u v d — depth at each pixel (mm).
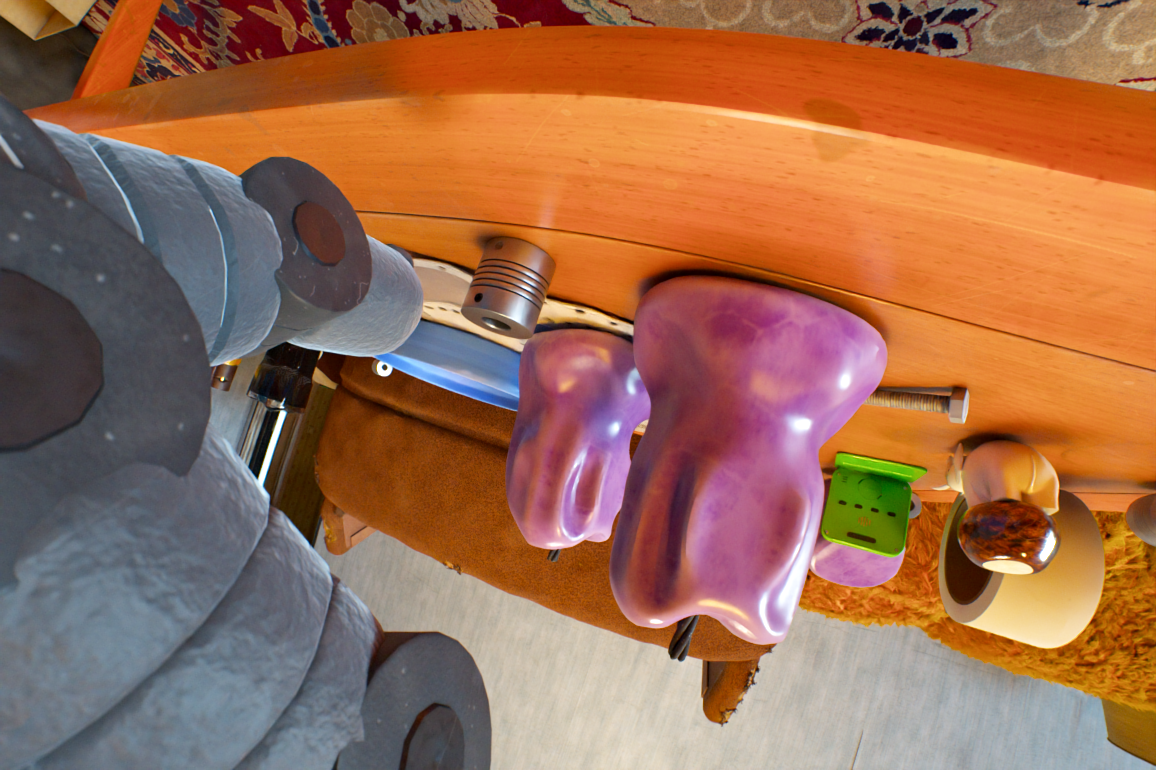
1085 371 96
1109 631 592
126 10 372
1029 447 152
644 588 117
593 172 98
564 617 1551
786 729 1227
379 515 1062
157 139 132
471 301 145
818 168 72
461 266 189
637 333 151
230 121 110
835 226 86
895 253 86
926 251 81
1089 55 305
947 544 264
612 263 145
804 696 1241
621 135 83
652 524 125
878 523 320
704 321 121
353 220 60
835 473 363
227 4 552
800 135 67
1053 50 315
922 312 104
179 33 631
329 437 1153
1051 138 53
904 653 1183
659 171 90
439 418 1039
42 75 602
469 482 985
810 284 113
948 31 341
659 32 75
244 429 2335
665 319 134
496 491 963
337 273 55
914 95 60
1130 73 302
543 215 125
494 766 1456
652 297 137
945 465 249
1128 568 556
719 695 903
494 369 302
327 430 1160
